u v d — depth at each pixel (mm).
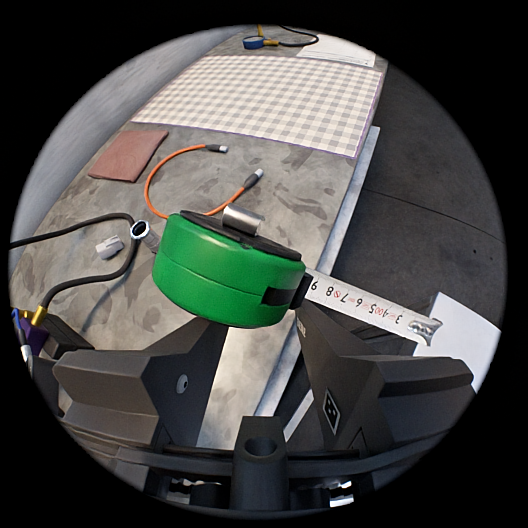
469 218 1213
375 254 1217
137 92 498
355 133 374
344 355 70
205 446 230
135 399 50
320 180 343
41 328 230
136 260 335
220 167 384
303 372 1048
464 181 1316
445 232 1204
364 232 1276
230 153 395
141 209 374
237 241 69
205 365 88
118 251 347
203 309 69
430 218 1250
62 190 439
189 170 393
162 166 409
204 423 239
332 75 461
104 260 345
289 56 527
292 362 298
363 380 54
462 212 1234
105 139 484
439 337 281
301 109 418
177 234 70
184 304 70
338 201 324
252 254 66
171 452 53
